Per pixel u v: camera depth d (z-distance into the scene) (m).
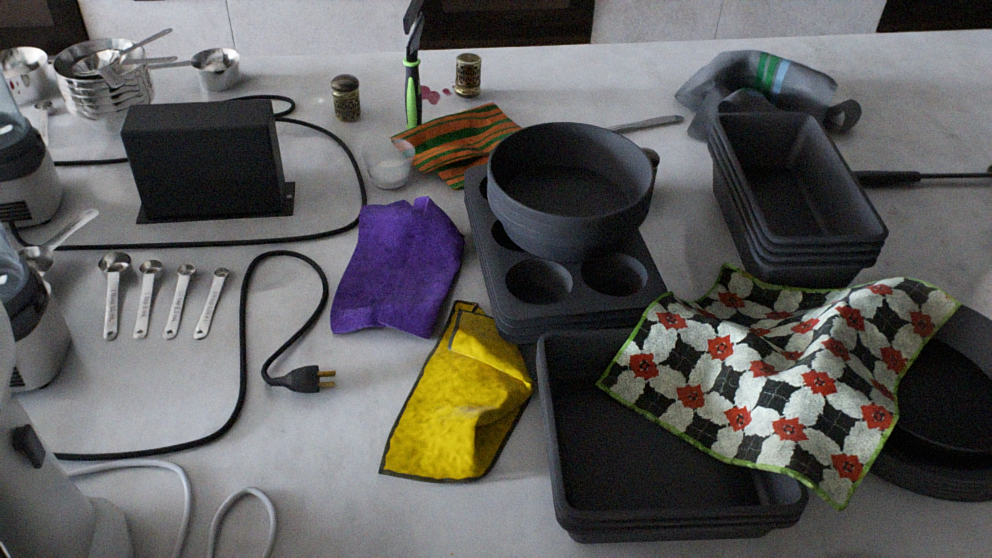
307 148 1.189
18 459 0.617
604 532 0.704
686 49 1.426
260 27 2.835
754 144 1.097
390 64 1.368
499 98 1.298
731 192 1.017
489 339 0.885
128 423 0.835
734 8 2.992
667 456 0.792
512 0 2.953
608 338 0.842
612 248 0.923
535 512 0.772
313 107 1.268
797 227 1.020
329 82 1.322
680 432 0.807
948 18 3.109
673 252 1.042
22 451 0.624
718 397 0.813
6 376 0.571
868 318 0.849
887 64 1.402
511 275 0.917
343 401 0.861
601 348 0.848
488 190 0.929
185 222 1.064
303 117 1.247
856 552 0.749
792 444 0.739
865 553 0.749
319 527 0.756
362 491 0.784
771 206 1.049
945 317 0.863
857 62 1.405
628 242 0.949
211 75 1.267
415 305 0.931
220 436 0.826
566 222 0.860
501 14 2.893
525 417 0.851
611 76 1.354
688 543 0.752
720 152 1.056
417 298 0.946
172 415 0.844
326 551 0.739
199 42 2.845
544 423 0.784
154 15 2.765
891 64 1.402
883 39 1.467
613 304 0.875
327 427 0.837
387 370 0.893
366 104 1.277
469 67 1.249
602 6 2.928
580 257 0.912
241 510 0.767
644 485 0.769
